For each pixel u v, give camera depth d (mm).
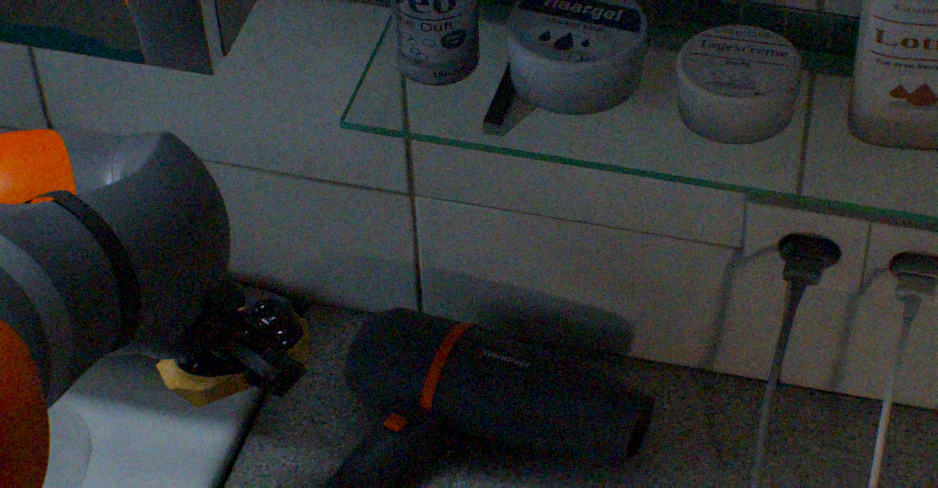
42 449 1088
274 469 1848
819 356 1857
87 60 1786
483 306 1907
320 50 1718
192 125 1817
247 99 1778
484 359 1811
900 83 1491
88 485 1829
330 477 1805
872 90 1502
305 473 1845
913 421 1866
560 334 1912
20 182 1391
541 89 1553
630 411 1793
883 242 1721
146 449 1848
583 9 1558
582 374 1809
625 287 1847
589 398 1796
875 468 1708
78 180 1399
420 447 1819
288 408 1885
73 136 1426
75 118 1843
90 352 1308
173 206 1377
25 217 1295
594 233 1805
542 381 1801
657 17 1613
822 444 1854
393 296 1925
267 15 1702
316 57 1725
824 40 1594
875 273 1750
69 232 1306
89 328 1299
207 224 1405
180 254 1370
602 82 1541
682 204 1756
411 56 1566
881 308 1795
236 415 1867
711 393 1887
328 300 1949
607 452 1802
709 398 1884
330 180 1832
